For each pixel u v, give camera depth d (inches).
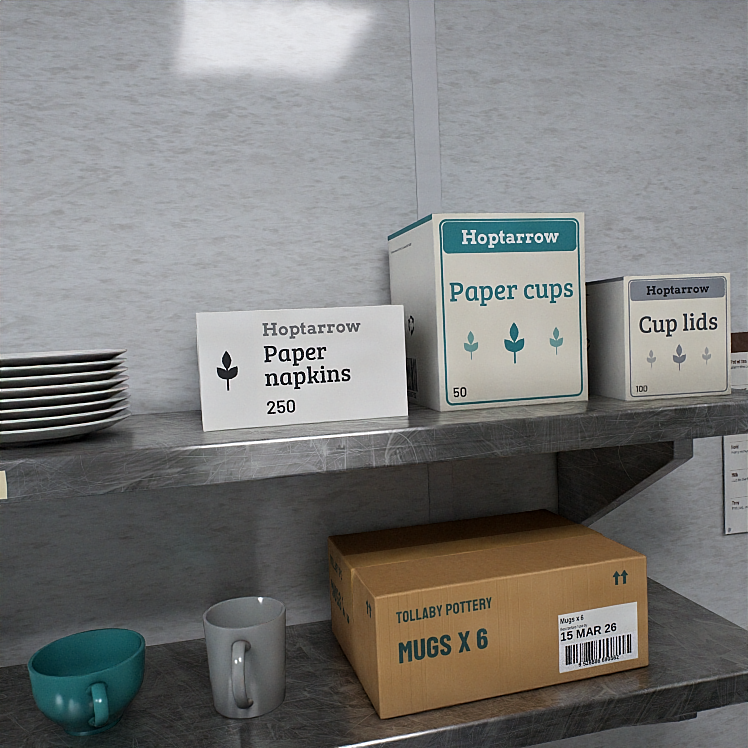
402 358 27.32
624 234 38.37
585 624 28.27
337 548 31.72
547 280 29.03
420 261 29.45
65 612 32.59
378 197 34.99
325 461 23.85
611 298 29.80
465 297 28.23
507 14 36.05
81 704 25.00
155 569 33.45
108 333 32.34
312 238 34.32
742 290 40.38
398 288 32.86
